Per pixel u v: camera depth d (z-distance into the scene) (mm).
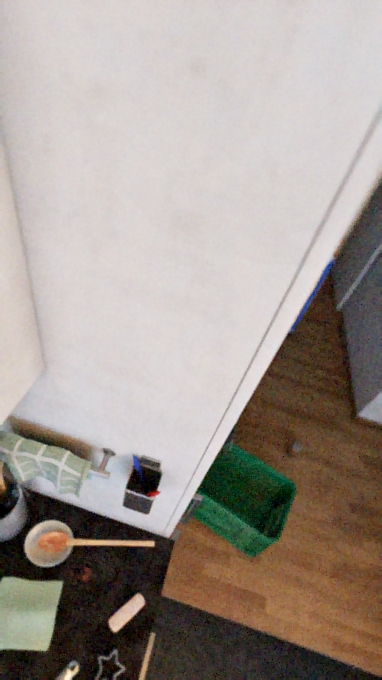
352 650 1583
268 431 2338
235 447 1864
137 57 230
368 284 3120
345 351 3101
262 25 204
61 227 336
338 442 2392
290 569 1765
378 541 1960
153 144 263
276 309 337
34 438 703
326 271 2593
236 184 268
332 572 1796
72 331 439
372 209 3491
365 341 2808
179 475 649
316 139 235
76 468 612
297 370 2821
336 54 205
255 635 1547
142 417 540
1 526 774
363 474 2251
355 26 196
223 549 1767
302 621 1620
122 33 224
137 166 278
